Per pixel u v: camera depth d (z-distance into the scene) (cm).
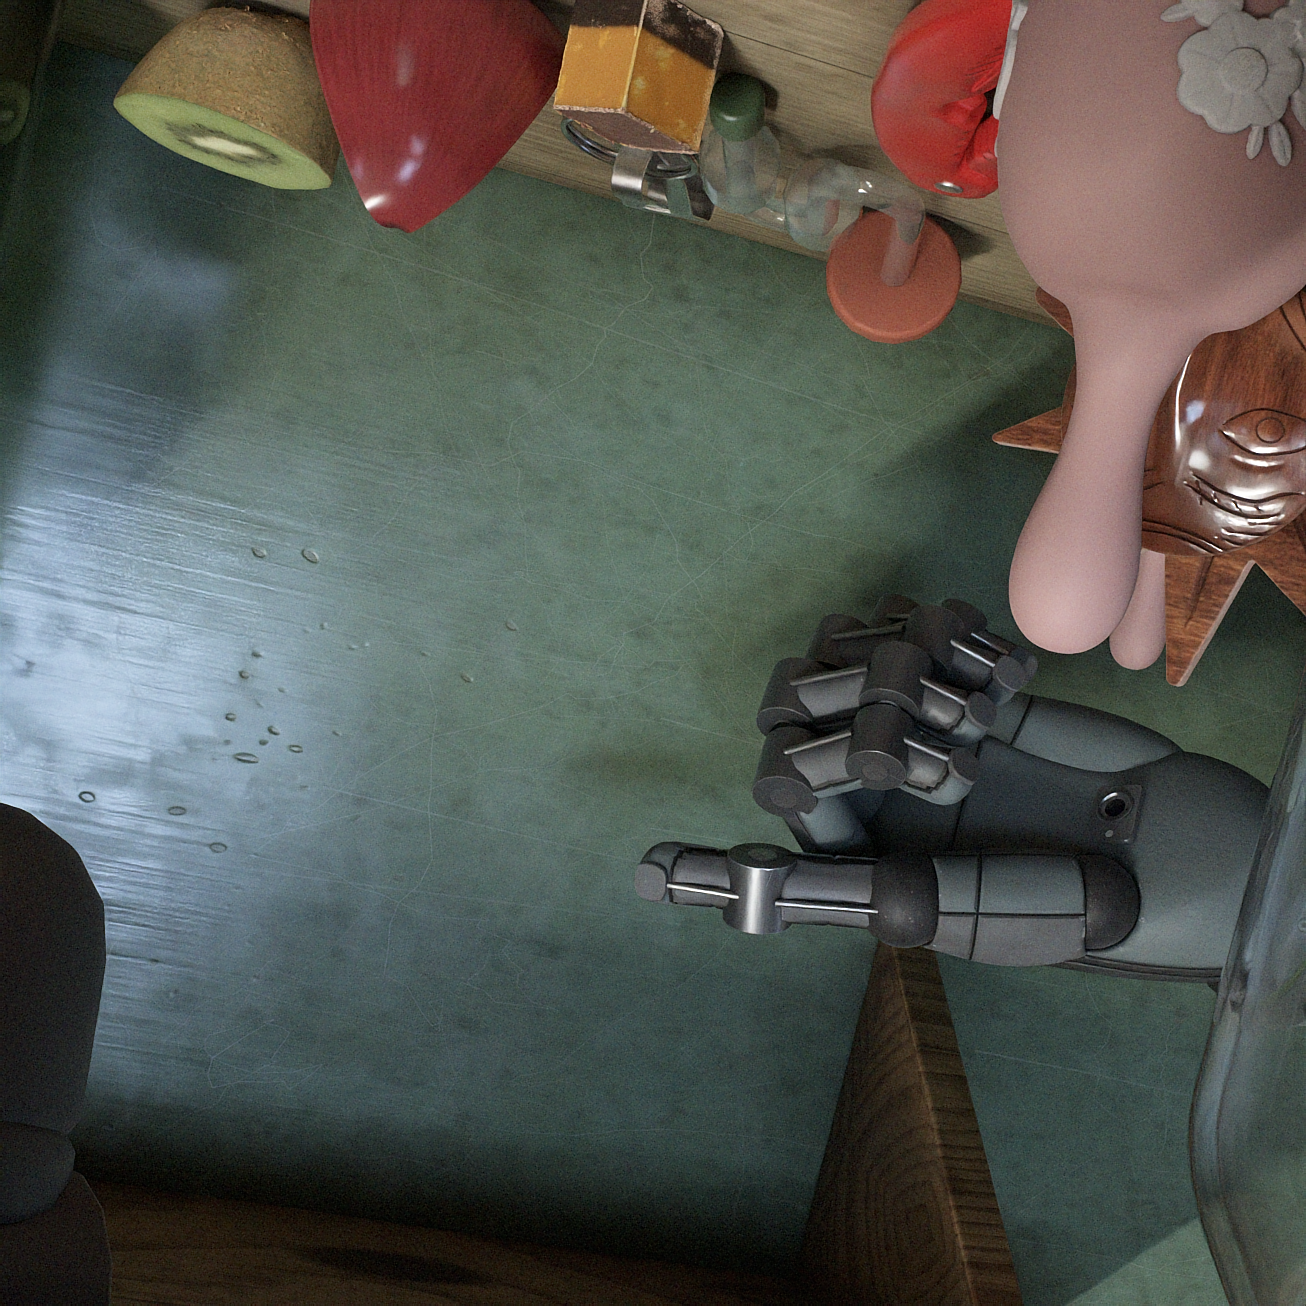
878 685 54.0
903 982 68.1
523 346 65.5
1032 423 50.3
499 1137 68.1
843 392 68.3
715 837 68.9
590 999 68.4
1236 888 55.5
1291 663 73.6
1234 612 72.9
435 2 40.1
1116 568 26.3
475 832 66.8
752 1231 70.8
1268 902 55.8
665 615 67.6
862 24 38.9
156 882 64.4
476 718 66.4
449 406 65.1
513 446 65.8
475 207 64.7
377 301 64.2
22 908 10.5
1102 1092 73.6
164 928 64.7
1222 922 55.4
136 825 64.1
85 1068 10.9
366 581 65.1
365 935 66.3
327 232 63.6
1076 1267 74.1
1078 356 26.8
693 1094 69.7
